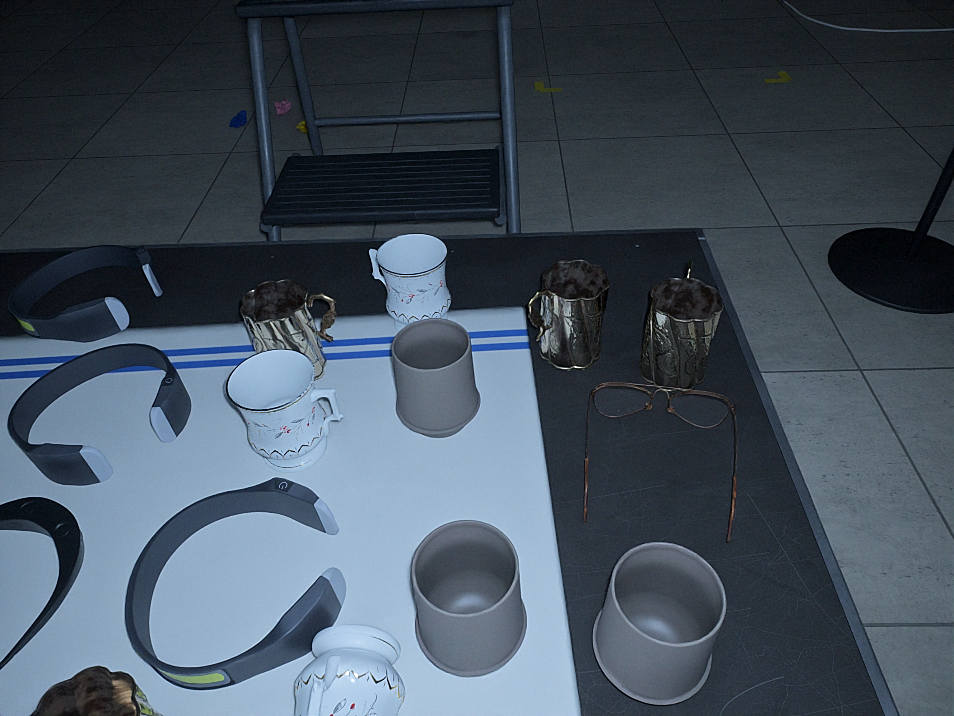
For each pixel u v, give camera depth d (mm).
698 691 525
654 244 958
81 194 1558
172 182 1578
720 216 1364
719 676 533
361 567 614
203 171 1610
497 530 511
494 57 2047
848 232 1302
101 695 477
